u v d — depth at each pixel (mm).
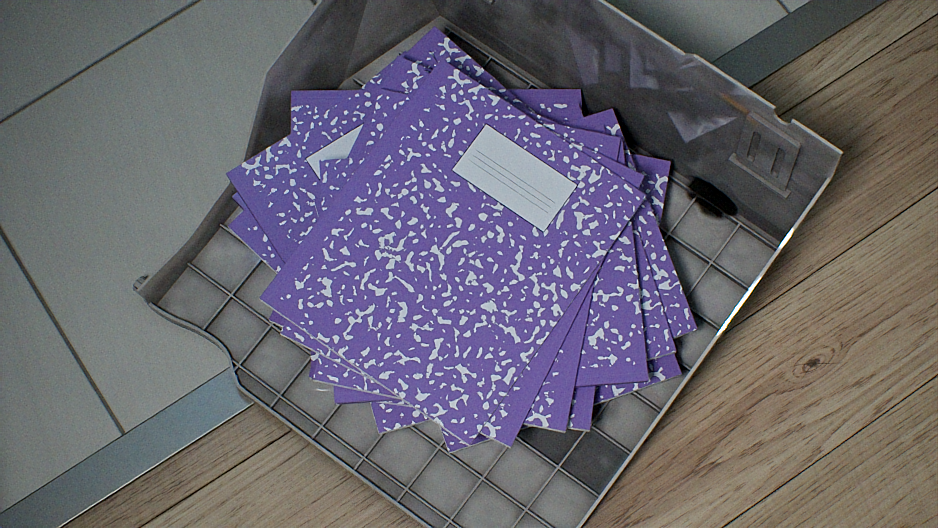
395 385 1398
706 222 1549
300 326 1407
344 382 1410
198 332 1520
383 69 1573
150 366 1523
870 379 1504
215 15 1634
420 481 1481
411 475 1482
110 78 1615
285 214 1482
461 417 1394
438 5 1602
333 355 1409
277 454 1496
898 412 1494
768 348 1516
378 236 1429
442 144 1451
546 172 1448
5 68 1622
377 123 1466
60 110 1606
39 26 1635
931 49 1606
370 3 1568
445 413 1394
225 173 1581
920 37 1611
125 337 1533
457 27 1613
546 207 1441
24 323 1539
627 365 1429
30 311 1543
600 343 1433
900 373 1505
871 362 1509
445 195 1440
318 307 1412
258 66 1615
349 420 1498
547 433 1492
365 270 1421
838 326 1521
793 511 1469
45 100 1610
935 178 1564
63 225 1569
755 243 1543
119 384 1519
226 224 1556
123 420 1508
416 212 1435
